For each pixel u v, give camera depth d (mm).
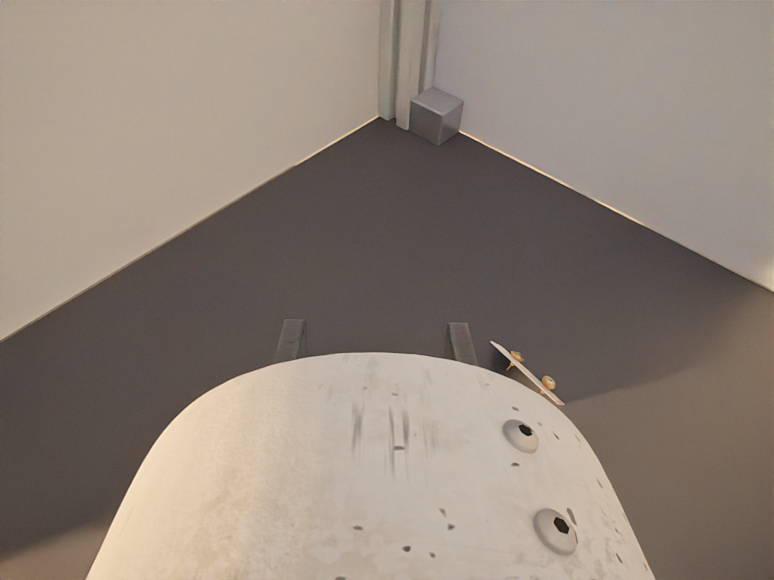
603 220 422
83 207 318
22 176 279
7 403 295
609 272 383
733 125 331
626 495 275
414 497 50
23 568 240
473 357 94
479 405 64
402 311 351
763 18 288
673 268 389
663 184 388
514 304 359
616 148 398
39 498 262
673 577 250
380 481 51
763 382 325
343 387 64
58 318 336
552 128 426
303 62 394
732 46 306
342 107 461
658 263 392
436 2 419
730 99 323
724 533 264
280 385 66
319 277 368
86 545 248
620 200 422
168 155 346
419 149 476
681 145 362
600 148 407
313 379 66
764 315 362
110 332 330
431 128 471
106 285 356
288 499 50
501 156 474
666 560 255
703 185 368
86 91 281
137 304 346
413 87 462
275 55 370
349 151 469
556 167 447
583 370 326
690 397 316
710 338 347
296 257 380
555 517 51
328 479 52
